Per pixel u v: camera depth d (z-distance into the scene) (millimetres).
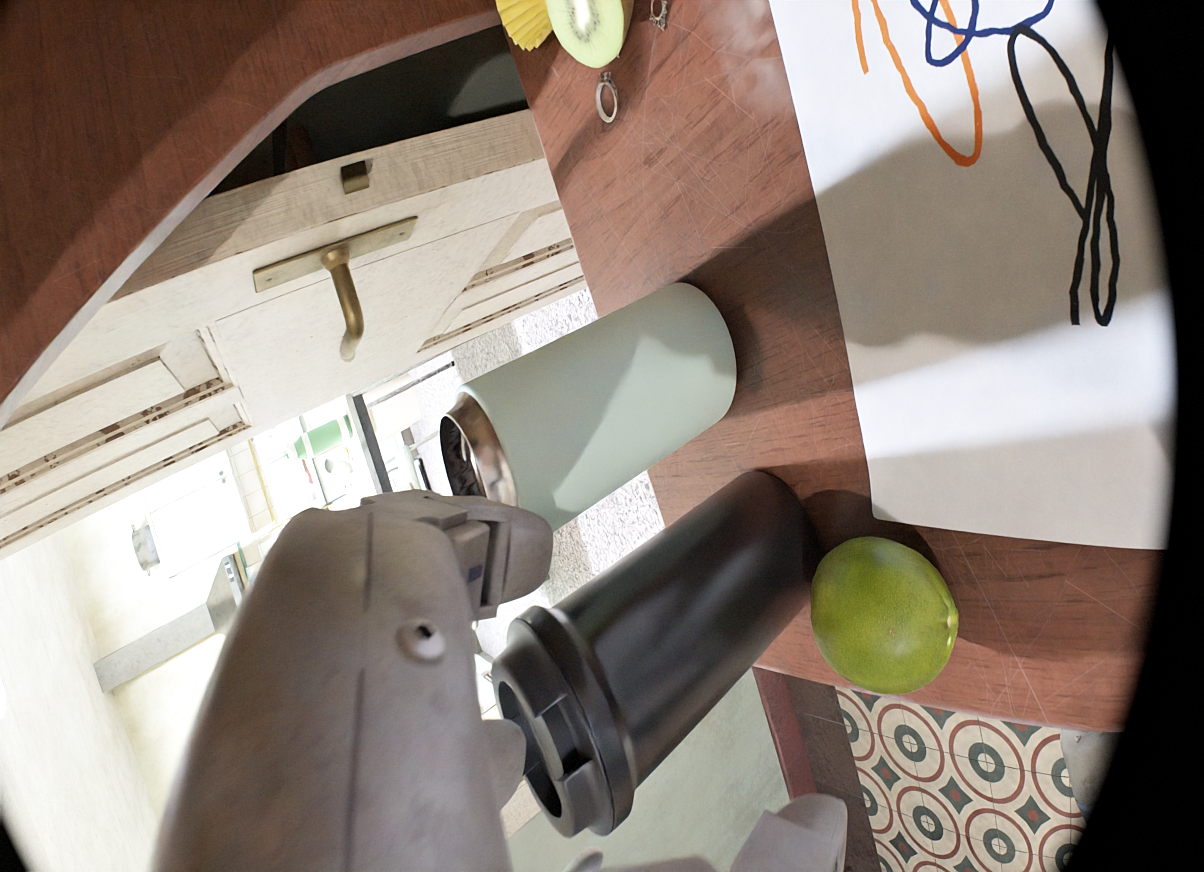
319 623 65
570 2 301
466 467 309
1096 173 154
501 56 720
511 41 425
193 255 377
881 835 1440
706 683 257
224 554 4594
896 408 244
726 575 273
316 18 338
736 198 290
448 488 4348
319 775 51
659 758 248
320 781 51
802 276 269
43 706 2910
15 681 2667
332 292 570
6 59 256
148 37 293
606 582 273
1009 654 223
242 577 4631
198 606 4274
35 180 259
